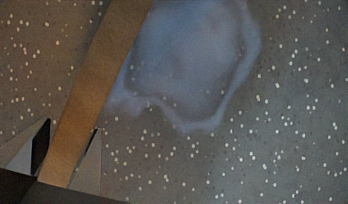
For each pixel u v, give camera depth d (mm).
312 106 293
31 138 230
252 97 293
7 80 293
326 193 300
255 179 299
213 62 290
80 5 287
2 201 125
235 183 300
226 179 299
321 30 287
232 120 295
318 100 293
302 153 297
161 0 286
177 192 301
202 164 298
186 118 295
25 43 290
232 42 289
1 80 293
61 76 292
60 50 290
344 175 299
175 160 298
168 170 299
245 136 296
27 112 295
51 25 289
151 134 296
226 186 300
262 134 296
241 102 293
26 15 288
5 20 288
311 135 296
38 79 293
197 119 295
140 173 299
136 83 293
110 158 298
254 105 294
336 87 292
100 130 261
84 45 290
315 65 290
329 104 293
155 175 299
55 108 295
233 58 290
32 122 296
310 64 290
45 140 254
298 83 292
